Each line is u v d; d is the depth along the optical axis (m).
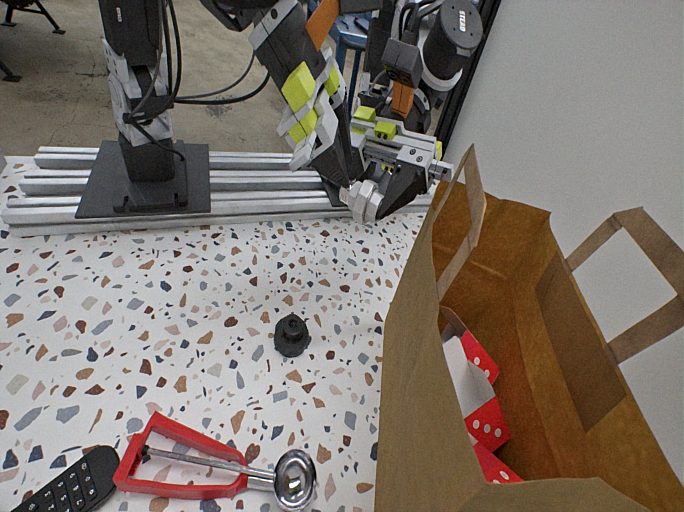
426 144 0.375
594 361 0.272
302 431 0.426
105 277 0.509
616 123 0.559
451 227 0.448
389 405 0.428
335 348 0.522
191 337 0.477
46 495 0.312
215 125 2.444
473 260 0.477
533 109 0.703
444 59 0.372
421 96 0.418
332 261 0.655
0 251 0.496
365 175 0.768
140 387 0.415
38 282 0.477
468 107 0.884
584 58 0.600
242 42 3.956
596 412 0.263
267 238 0.655
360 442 0.435
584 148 0.611
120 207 0.540
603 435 0.253
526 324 0.387
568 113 0.634
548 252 0.371
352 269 0.654
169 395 0.417
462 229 0.446
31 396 0.381
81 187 0.580
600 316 0.604
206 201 0.614
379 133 0.402
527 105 0.716
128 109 0.512
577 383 0.286
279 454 0.402
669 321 0.229
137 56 0.476
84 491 0.321
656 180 0.513
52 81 2.310
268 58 0.277
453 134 0.947
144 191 0.576
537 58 0.687
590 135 0.599
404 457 0.301
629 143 0.543
